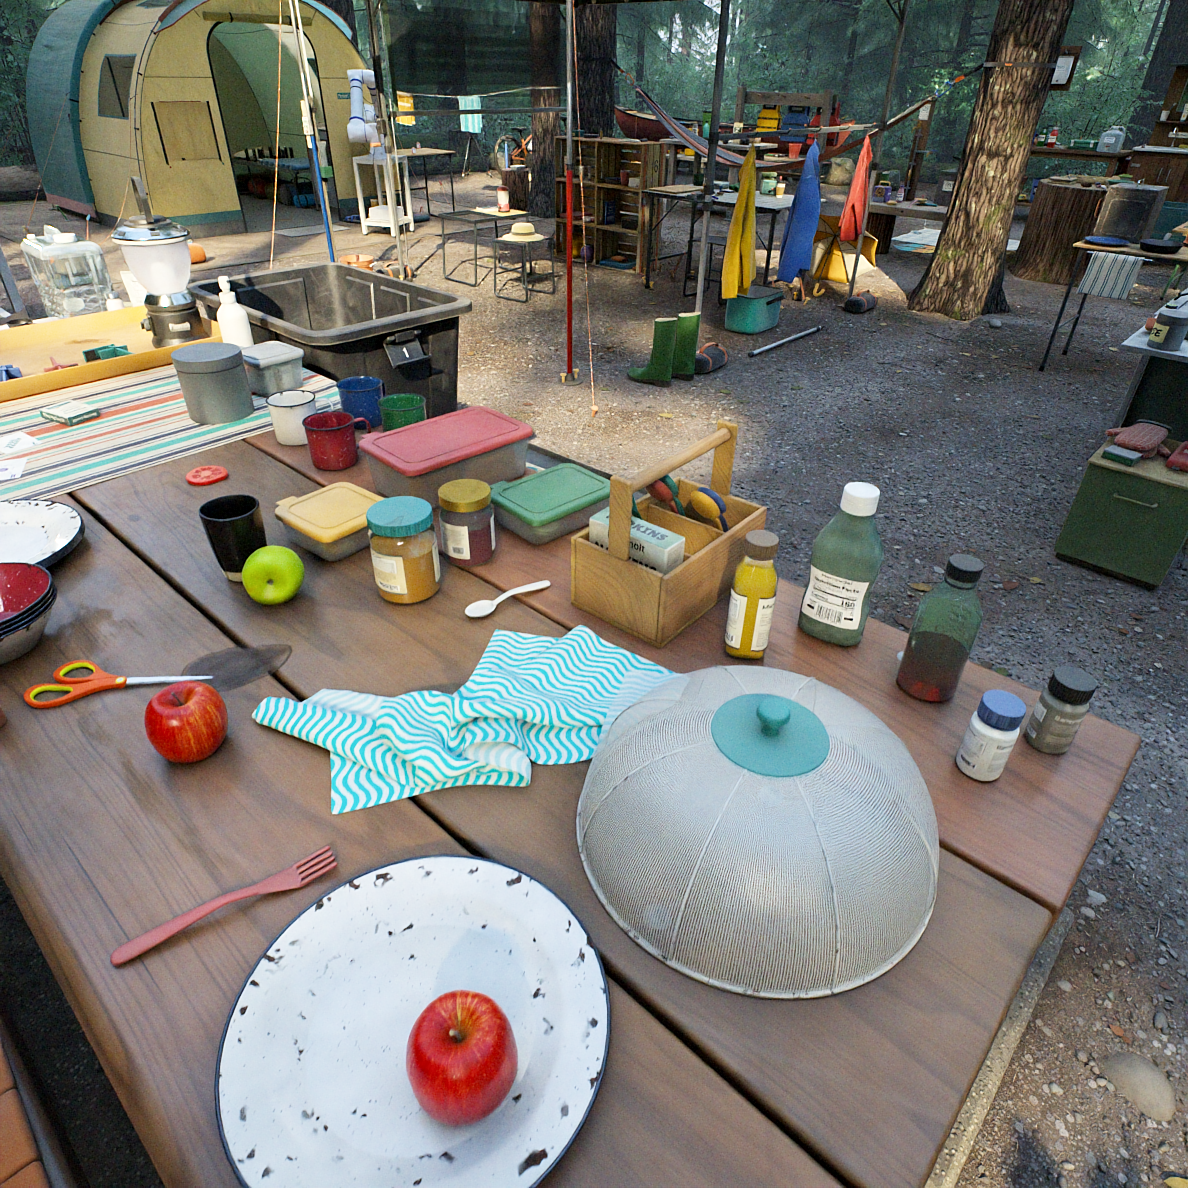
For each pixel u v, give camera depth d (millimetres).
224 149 7708
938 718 873
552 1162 495
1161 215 7211
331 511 1139
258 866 698
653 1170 510
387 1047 569
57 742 820
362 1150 515
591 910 667
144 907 662
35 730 834
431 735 793
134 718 851
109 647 953
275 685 900
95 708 863
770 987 601
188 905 664
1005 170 5329
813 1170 512
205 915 643
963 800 775
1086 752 833
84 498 1274
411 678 914
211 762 800
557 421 3969
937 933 654
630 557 957
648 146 6309
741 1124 533
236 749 816
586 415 4048
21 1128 780
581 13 6547
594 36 7060
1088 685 786
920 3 12416
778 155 10153
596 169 6641
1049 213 6663
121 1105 1264
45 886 677
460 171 12987
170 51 7080
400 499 1028
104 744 818
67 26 8216
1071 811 765
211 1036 576
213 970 617
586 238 7420
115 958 617
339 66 8199
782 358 4912
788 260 5042
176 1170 509
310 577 1090
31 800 755
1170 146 8766
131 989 604
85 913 656
